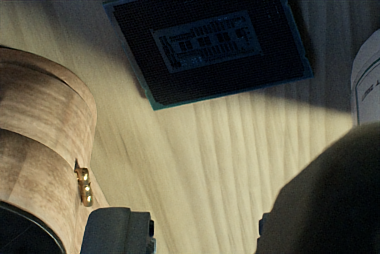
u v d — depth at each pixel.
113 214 0.171
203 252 0.328
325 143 0.292
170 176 0.306
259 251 0.055
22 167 0.247
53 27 0.272
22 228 0.241
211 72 0.272
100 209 0.174
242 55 0.267
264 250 0.053
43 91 0.268
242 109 0.286
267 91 0.281
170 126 0.293
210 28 0.262
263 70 0.270
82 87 0.282
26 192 0.243
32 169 0.249
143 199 0.314
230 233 0.321
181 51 0.268
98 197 0.308
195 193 0.310
